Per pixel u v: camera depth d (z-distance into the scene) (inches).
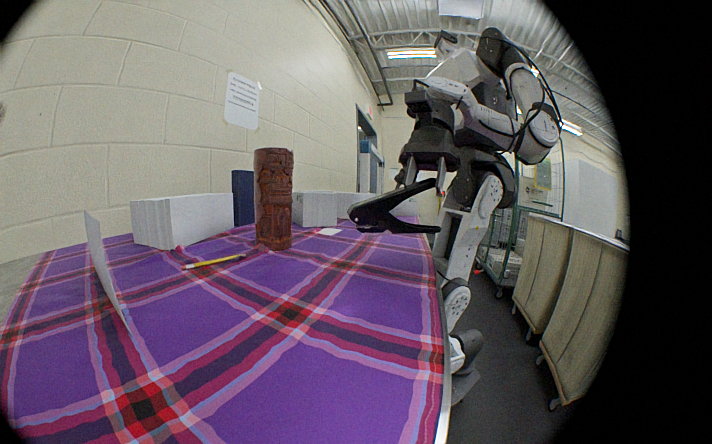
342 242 17.29
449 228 19.33
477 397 15.61
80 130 11.79
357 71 89.37
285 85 40.21
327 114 60.34
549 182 23.47
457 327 38.25
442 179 9.90
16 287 3.43
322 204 23.46
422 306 6.93
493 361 21.58
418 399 2.88
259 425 2.77
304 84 46.68
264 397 3.57
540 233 23.40
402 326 5.92
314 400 3.48
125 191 18.62
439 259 19.49
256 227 15.36
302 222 23.44
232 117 30.29
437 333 5.11
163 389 3.21
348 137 79.81
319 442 2.33
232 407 3.18
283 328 6.35
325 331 6.15
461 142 15.45
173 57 18.30
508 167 12.70
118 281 8.20
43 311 3.56
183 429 2.27
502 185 13.94
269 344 5.53
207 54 22.51
